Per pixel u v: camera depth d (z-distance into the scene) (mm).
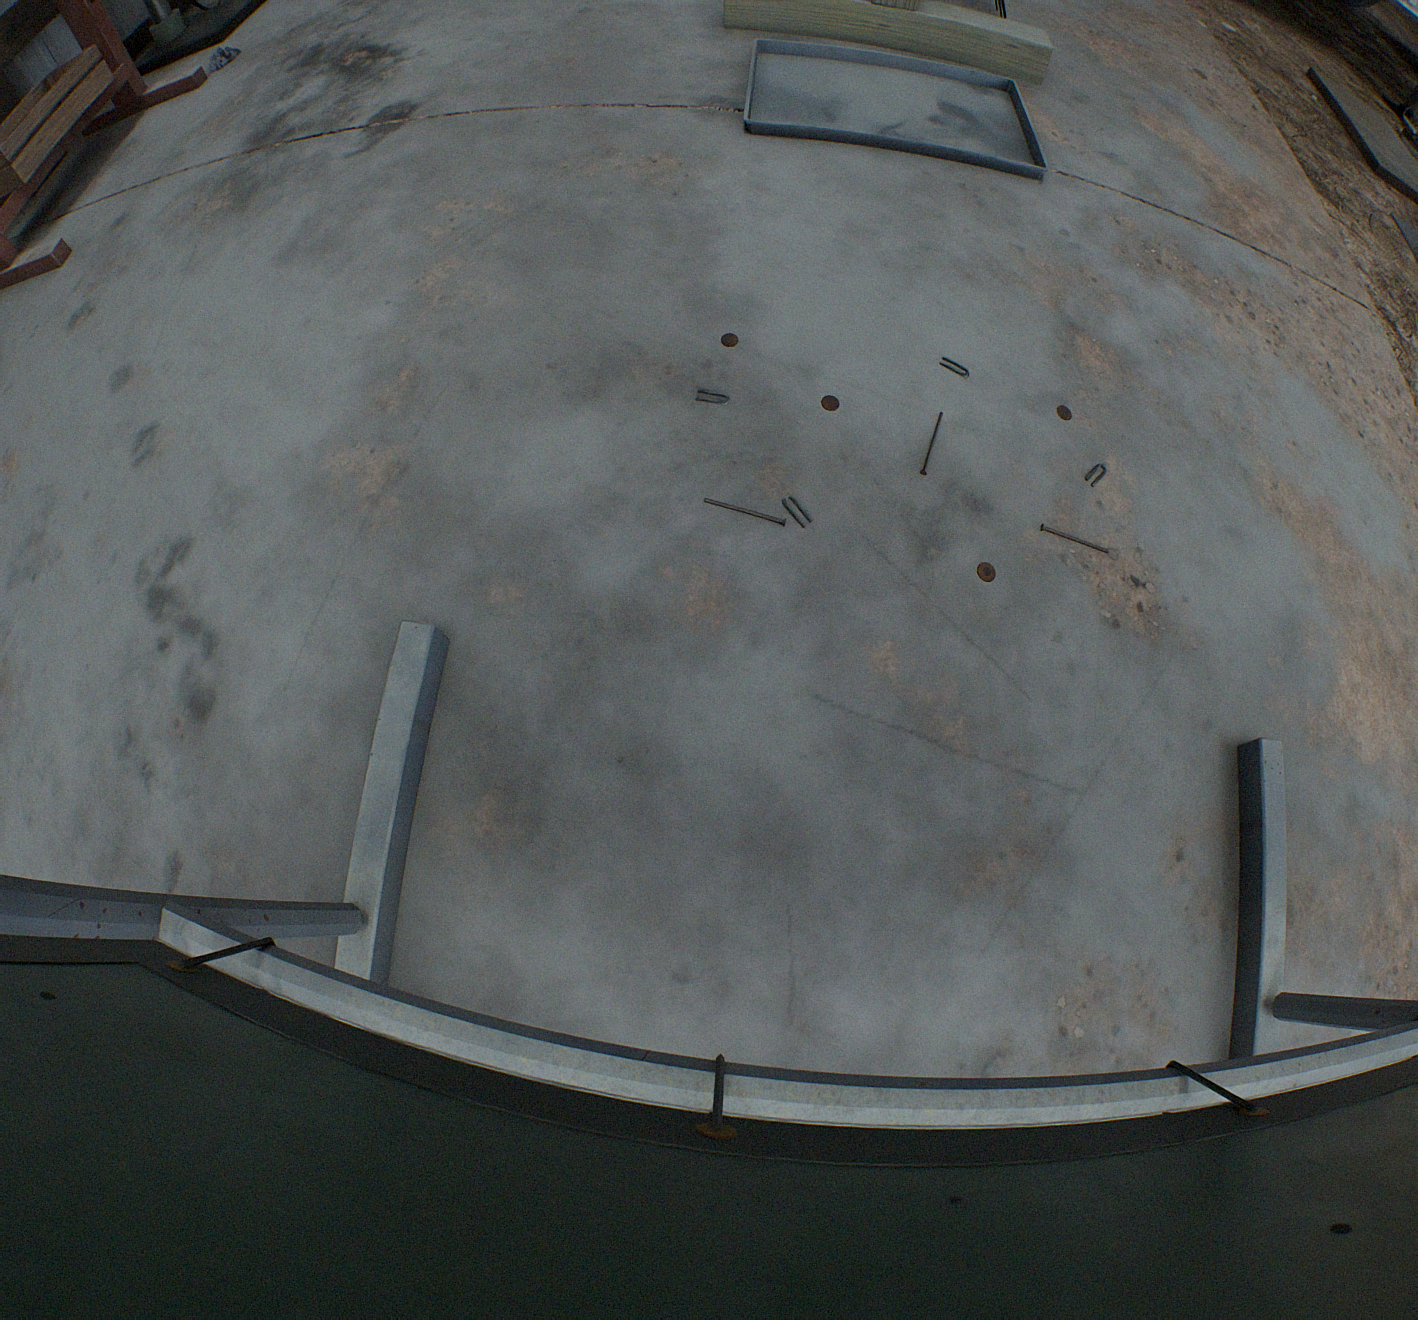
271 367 765
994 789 620
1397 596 701
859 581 680
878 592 677
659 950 573
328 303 798
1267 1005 510
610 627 661
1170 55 1163
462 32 1057
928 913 586
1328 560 711
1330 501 742
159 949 229
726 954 573
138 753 605
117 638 646
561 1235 125
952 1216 154
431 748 621
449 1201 128
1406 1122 149
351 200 872
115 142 1060
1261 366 810
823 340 773
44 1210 55
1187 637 671
